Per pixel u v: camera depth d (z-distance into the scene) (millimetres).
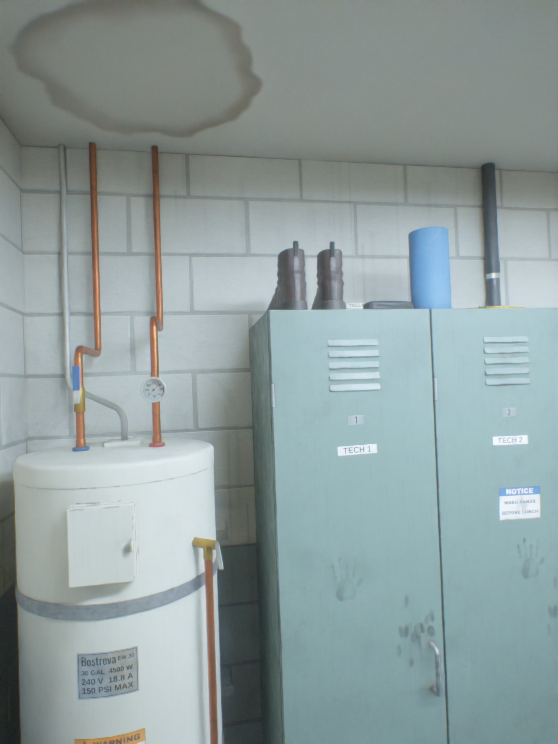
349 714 1246
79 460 1109
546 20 1090
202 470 1210
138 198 1622
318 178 1737
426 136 1595
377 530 1272
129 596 1055
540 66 1252
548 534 1362
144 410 1609
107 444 1337
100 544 1014
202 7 1017
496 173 1868
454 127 1543
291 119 1462
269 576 1369
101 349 1589
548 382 1374
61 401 1563
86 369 1579
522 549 1347
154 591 1081
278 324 1238
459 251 1830
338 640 1245
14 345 1447
